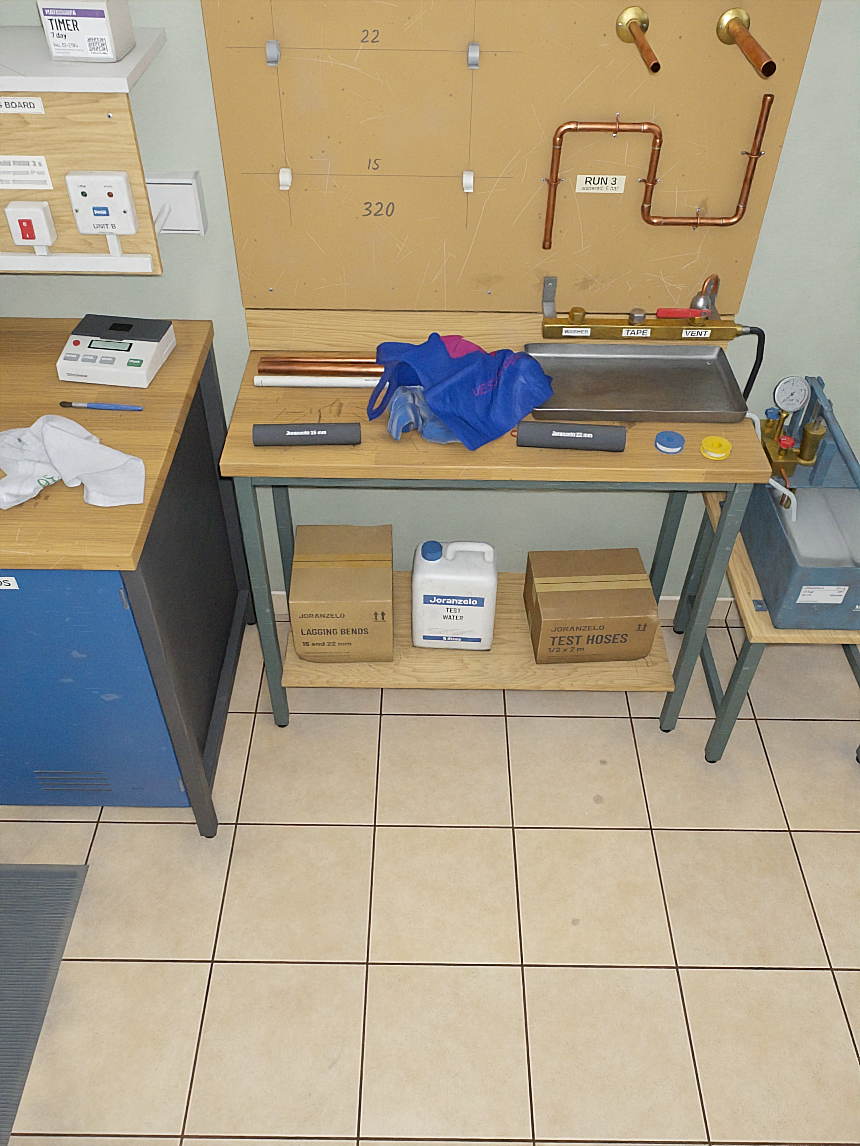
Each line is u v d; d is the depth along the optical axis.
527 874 1.942
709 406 1.766
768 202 1.704
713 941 1.843
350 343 1.888
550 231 1.691
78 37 1.351
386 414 1.742
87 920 1.861
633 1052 1.693
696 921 1.872
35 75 1.327
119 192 1.422
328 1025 1.721
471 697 2.276
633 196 1.665
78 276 1.816
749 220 1.693
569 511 2.221
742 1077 1.664
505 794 2.079
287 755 2.148
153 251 1.518
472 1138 1.592
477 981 1.782
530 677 2.090
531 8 1.462
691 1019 1.735
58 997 1.753
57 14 1.332
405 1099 1.634
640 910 1.887
